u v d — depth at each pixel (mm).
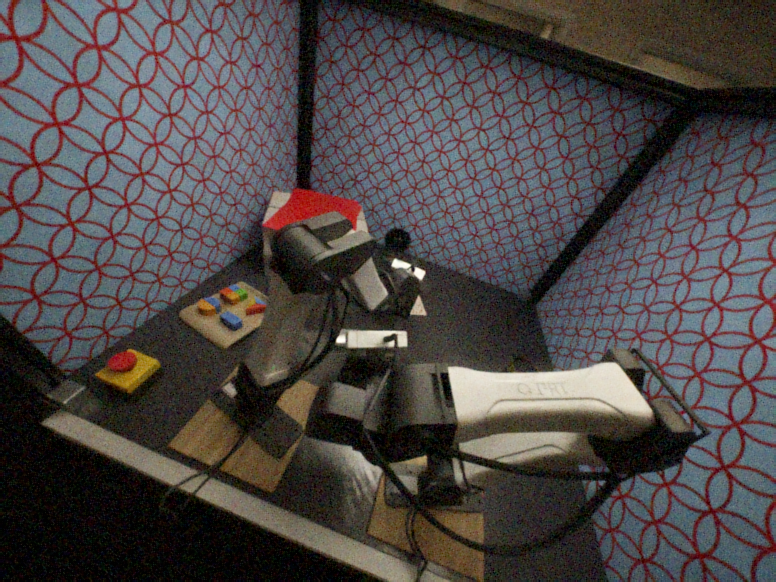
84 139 415
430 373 282
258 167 829
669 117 697
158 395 530
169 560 851
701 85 4813
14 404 1046
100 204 468
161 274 638
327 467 509
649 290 619
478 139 854
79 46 372
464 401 256
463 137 862
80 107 397
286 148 931
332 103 905
